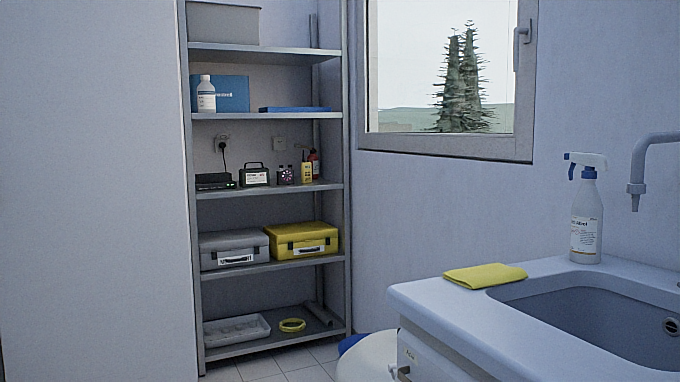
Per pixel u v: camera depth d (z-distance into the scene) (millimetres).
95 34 1726
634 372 635
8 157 1659
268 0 2715
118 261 1846
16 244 1698
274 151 2831
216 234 2521
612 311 1055
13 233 1691
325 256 2571
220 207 2735
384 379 1355
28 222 1706
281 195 2880
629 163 1139
